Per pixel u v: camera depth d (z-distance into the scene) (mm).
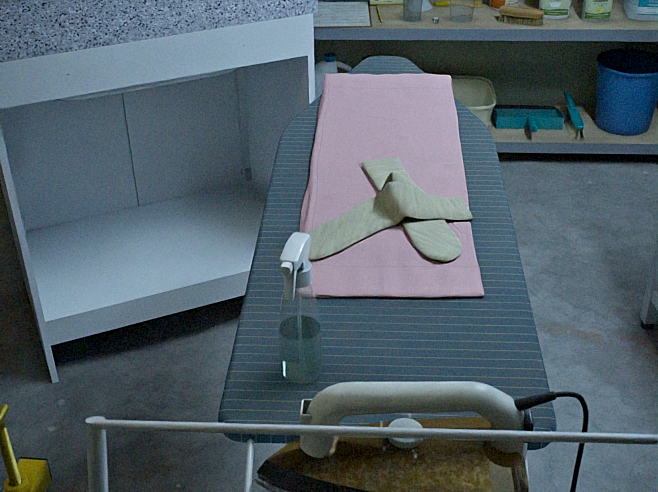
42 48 1954
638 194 3185
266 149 2715
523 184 3255
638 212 3083
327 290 1213
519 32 3092
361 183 1460
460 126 1641
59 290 2471
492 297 1204
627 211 3089
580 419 2256
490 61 3513
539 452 2165
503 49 3484
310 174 1487
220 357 2474
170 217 2785
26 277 2354
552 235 2968
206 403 2322
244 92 2778
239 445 2197
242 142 2862
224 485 2091
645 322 2532
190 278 2510
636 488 2067
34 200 2698
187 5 2037
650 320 2530
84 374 2422
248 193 2903
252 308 1191
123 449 2190
